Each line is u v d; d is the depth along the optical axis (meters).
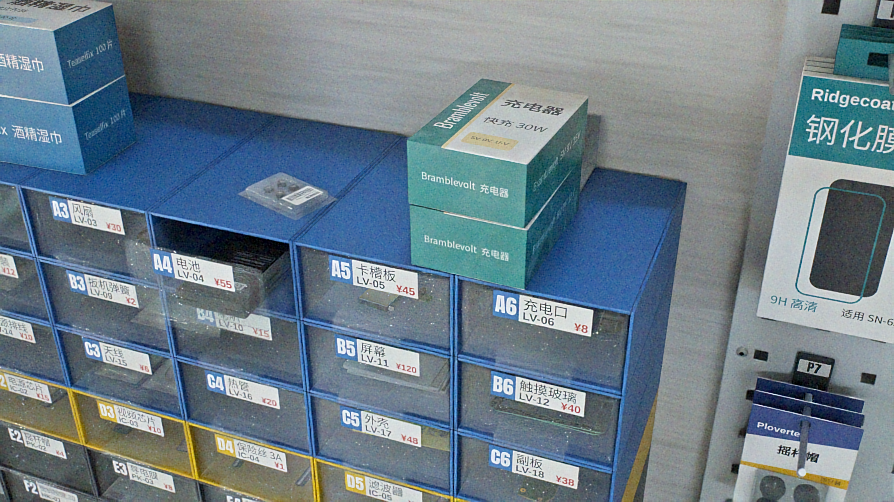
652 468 0.853
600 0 0.671
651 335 0.670
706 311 0.758
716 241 0.727
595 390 0.600
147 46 0.832
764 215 0.677
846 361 0.708
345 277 0.631
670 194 0.689
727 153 0.691
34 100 0.692
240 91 0.819
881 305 0.621
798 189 0.603
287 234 0.639
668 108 0.691
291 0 0.760
